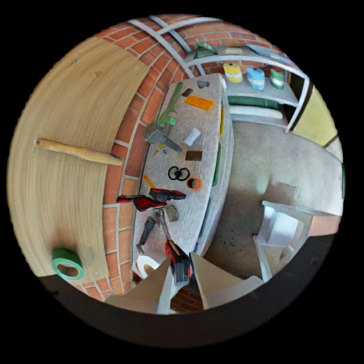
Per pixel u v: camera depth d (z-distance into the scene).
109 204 0.323
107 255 0.310
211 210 0.492
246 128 0.906
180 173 0.302
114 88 0.199
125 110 0.265
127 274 0.407
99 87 0.158
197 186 0.258
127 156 0.355
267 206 0.587
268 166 0.770
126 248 0.403
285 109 0.516
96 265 0.234
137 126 0.358
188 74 0.479
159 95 0.391
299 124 0.356
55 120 0.096
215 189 0.493
